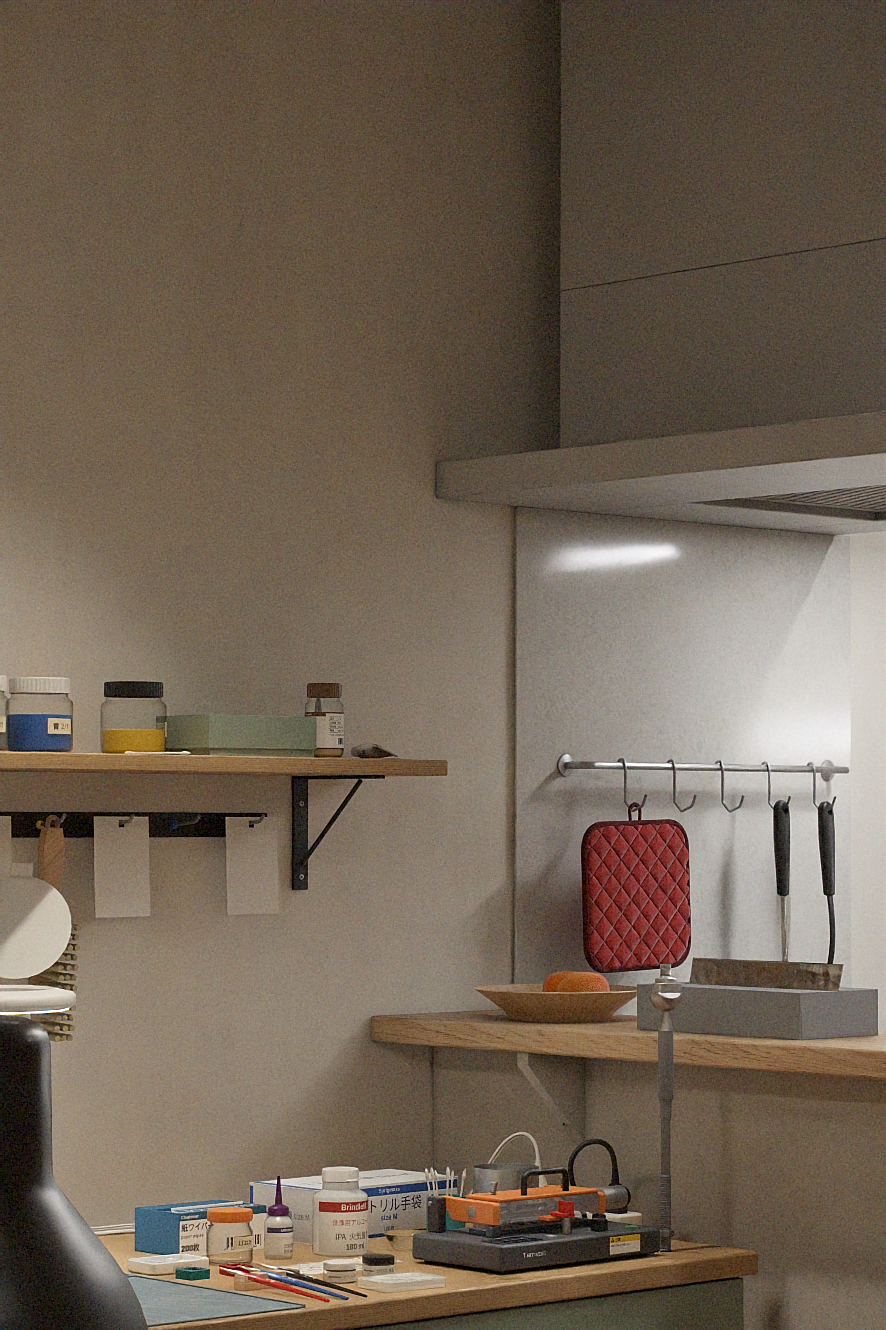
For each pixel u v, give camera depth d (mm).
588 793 4186
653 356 3959
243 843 3773
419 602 4011
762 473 3724
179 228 3778
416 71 4035
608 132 4027
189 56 3796
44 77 3656
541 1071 3762
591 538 4204
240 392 3832
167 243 3766
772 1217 3595
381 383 3980
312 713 3747
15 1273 921
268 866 3796
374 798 3952
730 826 4364
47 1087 957
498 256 4119
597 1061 3796
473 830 4060
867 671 4575
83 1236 950
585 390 4041
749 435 3657
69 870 3645
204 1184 3759
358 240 3963
